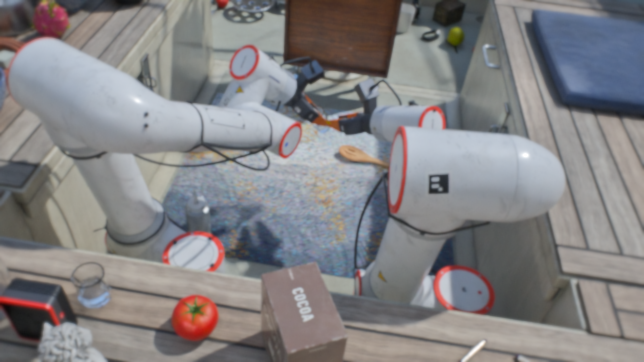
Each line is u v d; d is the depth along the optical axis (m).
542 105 1.138
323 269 1.298
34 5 1.218
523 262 1.016
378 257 0.889
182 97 1.647
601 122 1.107
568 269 0.810
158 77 1.425
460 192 0.649
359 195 1.496
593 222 0.889
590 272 0.809
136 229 1.007
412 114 1.050
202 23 1.735
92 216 1.162
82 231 1.126
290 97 1.176
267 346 0.663
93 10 1.321
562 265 0.816
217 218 1.397
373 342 0.698
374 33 1.695
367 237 1.383
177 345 0.676
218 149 0.888
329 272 1.292
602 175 0.981
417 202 0.659
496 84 1.412
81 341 0.562
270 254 1.321
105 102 0.696
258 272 1.280
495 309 1.141
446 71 2.023
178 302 0.676
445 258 1.348
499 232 1.195
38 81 0.728
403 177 0.645
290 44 1.766
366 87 1.150
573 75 1.161
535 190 0.651
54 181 0.954
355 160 1.585
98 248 1.215
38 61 0.738
